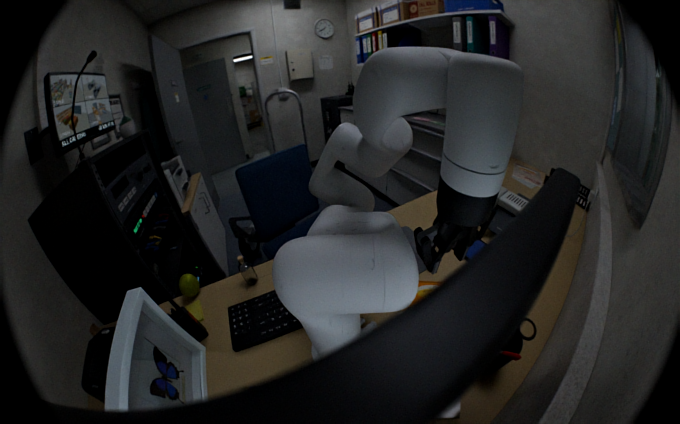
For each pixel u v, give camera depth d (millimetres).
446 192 216
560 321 317
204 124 3010
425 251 259
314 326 248
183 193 1111
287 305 224
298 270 213
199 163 2017
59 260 238
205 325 459
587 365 89
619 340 61
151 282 506
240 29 1681
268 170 1026
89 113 332
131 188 519
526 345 329
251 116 6909
